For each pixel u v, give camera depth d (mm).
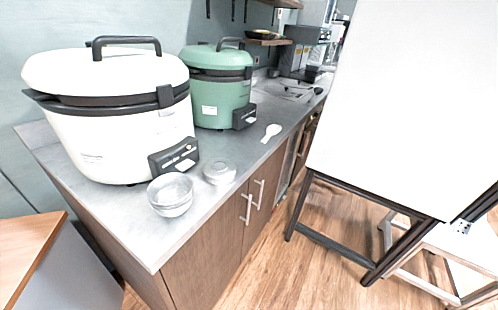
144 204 487
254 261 1232
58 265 593
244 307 1027
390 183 783
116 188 521
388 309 1082
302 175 2009
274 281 1146
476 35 497
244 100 815
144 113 432
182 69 507
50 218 611
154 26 824
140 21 771
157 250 395
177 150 519
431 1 510
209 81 698
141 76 402
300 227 1229
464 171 639
